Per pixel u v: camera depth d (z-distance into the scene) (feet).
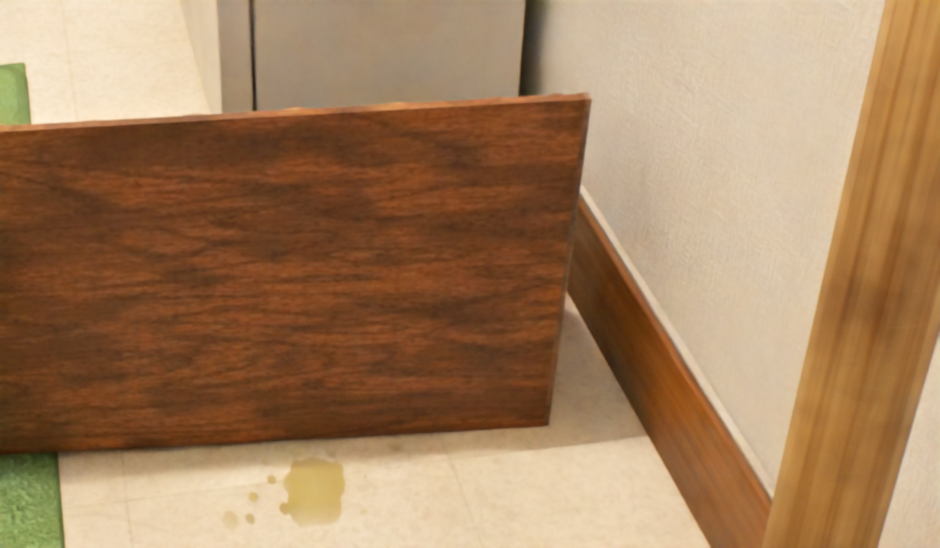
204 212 2.219
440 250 2.264
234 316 2.328
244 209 2.217
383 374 2.399
